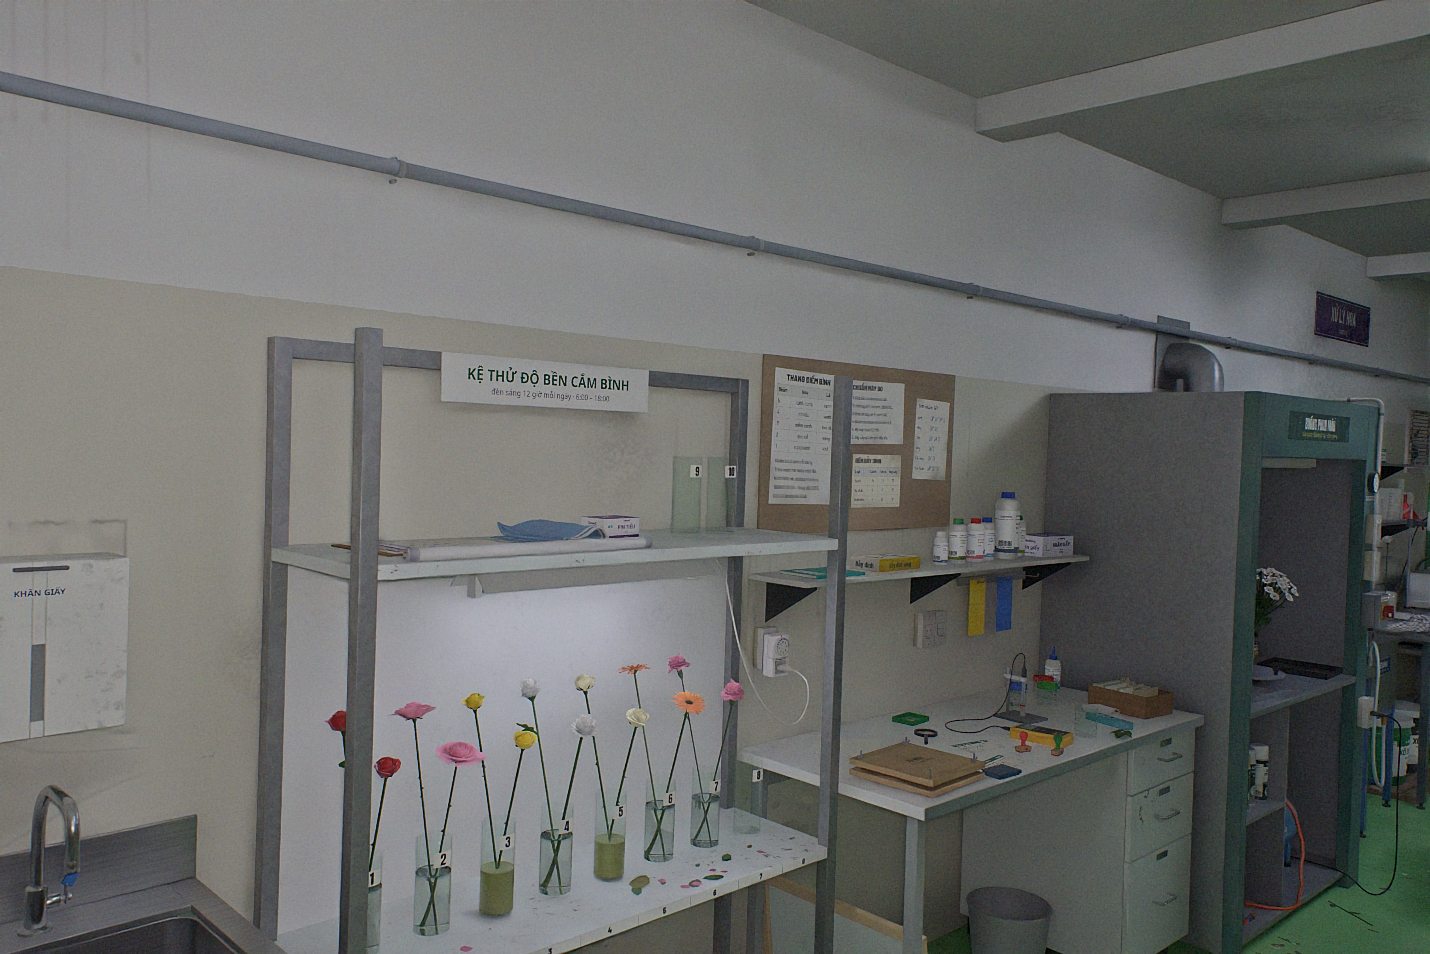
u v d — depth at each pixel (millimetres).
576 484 2813
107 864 2096
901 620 3781
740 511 3159
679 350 3032
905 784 2895
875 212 3584
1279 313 5928
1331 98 3858
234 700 2255
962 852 4051
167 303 2135
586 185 2793
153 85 2104
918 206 3739
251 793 2288
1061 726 3659
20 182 1966
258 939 1945
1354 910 4428
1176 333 5002
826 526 3464
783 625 3373
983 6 3130
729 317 3157
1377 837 5295
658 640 3003
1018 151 4140
